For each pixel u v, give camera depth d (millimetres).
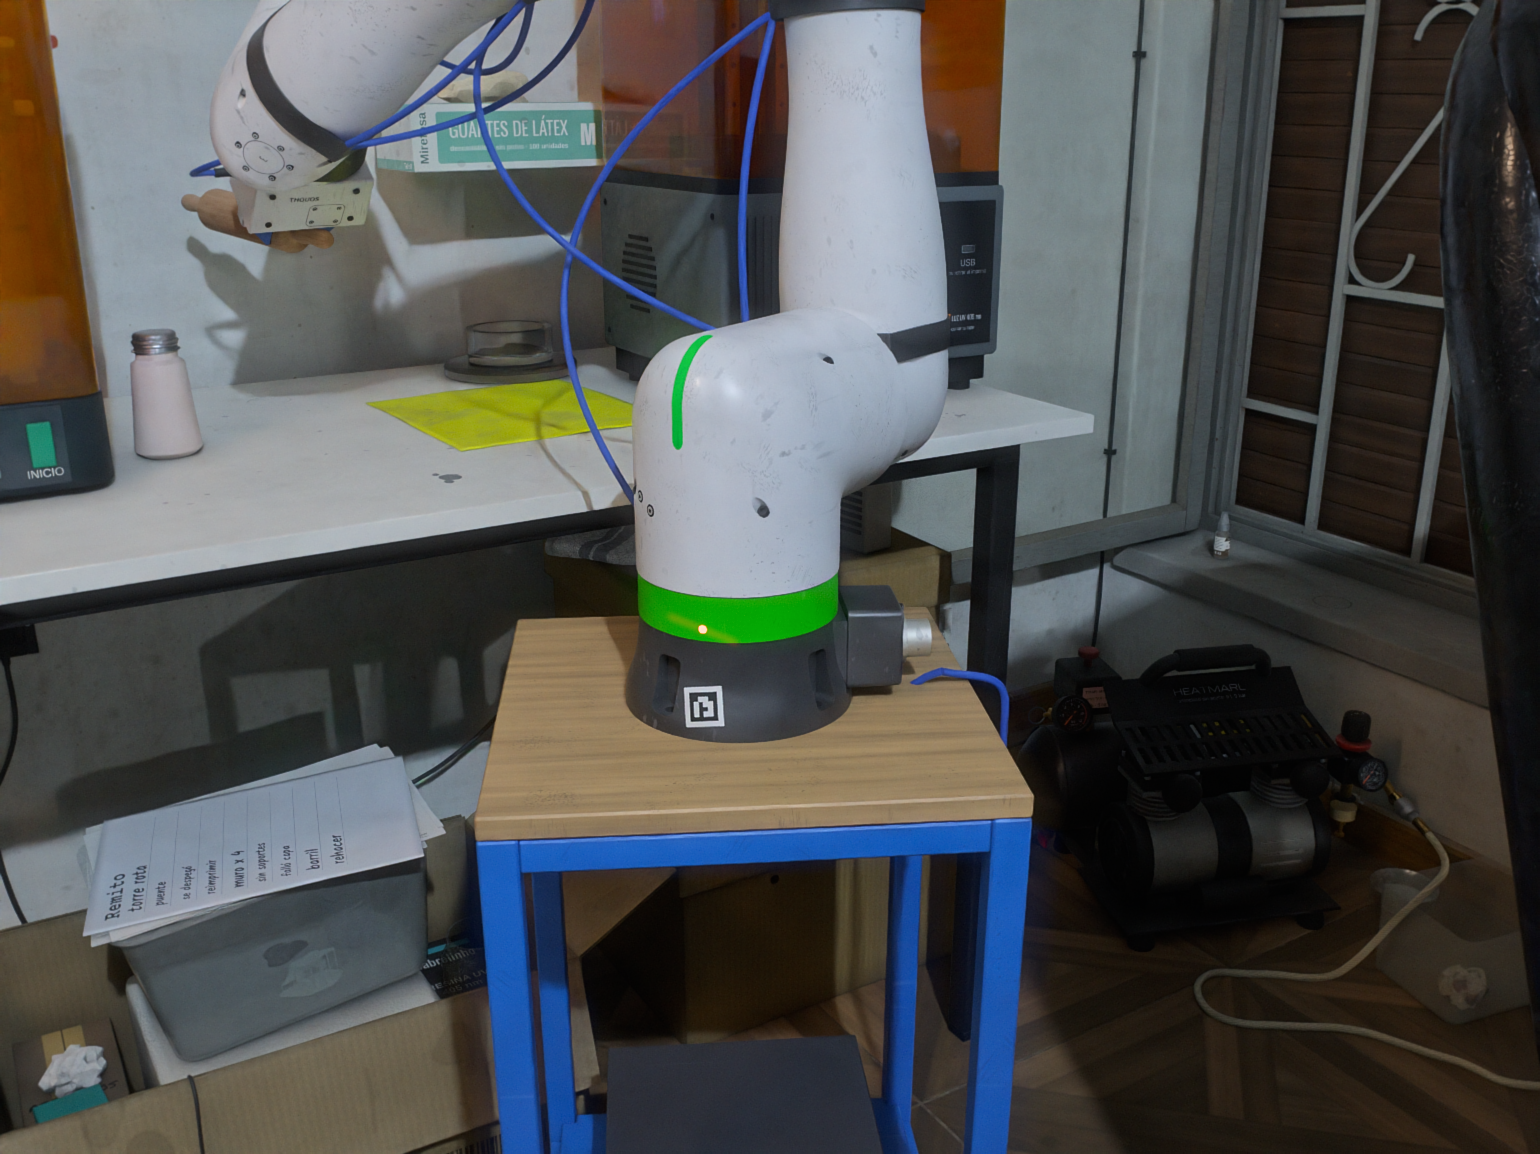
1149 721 1791
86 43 1411
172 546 983
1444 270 677
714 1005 1583
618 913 1379
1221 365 2310
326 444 1271
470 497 1102
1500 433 654
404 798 1384
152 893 1257
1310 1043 1591
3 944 1384
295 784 1427
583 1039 1349
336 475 1167
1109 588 2386
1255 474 2366
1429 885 1650
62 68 1406
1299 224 2203
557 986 1206
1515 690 664
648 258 1424
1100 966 1739
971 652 1458
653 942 1609
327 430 1325
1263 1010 1651
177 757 1670
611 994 1686
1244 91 2174
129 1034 1479
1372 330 2122
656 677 924
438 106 1443
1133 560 2305
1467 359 665
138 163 1468
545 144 1518
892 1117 1263
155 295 1514
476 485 1136
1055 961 1750
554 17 1653
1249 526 2319
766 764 876
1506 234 642
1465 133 658
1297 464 2290
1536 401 641
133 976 1428
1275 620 2071
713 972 1568
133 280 1499
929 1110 1492
